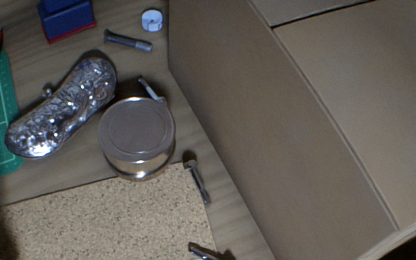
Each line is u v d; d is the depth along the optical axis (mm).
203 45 418
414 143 282
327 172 320
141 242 502
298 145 342
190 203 515
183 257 501
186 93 534
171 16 457
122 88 546
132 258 498
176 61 512
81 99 510
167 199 515
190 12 407
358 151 277
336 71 290
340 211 328
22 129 495
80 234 500
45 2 494
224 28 360
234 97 411
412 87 292
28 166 517
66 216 504
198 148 533
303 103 307
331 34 298
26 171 516
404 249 521
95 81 516
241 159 468
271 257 509
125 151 475
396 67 295
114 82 527
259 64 337
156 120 486
